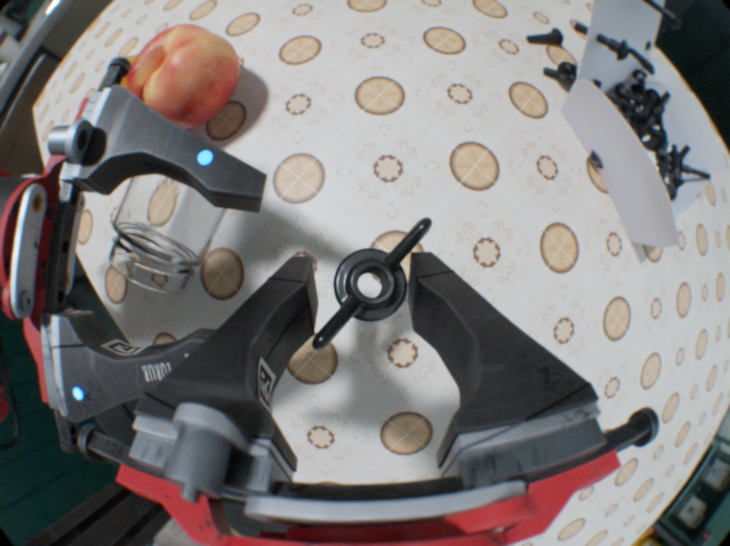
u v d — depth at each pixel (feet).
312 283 0.390
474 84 0.634
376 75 0.645
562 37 0.574
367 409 0.626
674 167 0.536
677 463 0.550
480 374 0.227
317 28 0.658
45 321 0.205
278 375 0.321
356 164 0.641
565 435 0.173
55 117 0.723
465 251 0.626
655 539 2.197
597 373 0.600
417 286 0.351
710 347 0.564
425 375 0.623
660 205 0.417
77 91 0.716
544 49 0.627
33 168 1.287
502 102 0.630
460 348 0.293
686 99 0.413
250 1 0.676
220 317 0.647
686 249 0.587
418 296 0.353
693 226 0.585
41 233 0.214
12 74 0.527
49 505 0.995
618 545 0.547
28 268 0.184
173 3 0.700
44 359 0.199
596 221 0.611
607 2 0.273
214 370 0.234
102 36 0.727
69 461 1.770
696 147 0.469
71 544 0.179
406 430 0.621
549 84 0.624
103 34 0.728
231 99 0.662
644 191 0.457
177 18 0.692
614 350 0.599
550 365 0.224
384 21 0.650
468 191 0.629
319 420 0.631
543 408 0.189
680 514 1.918
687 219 0.588
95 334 0.267
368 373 0.629
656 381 0.583
